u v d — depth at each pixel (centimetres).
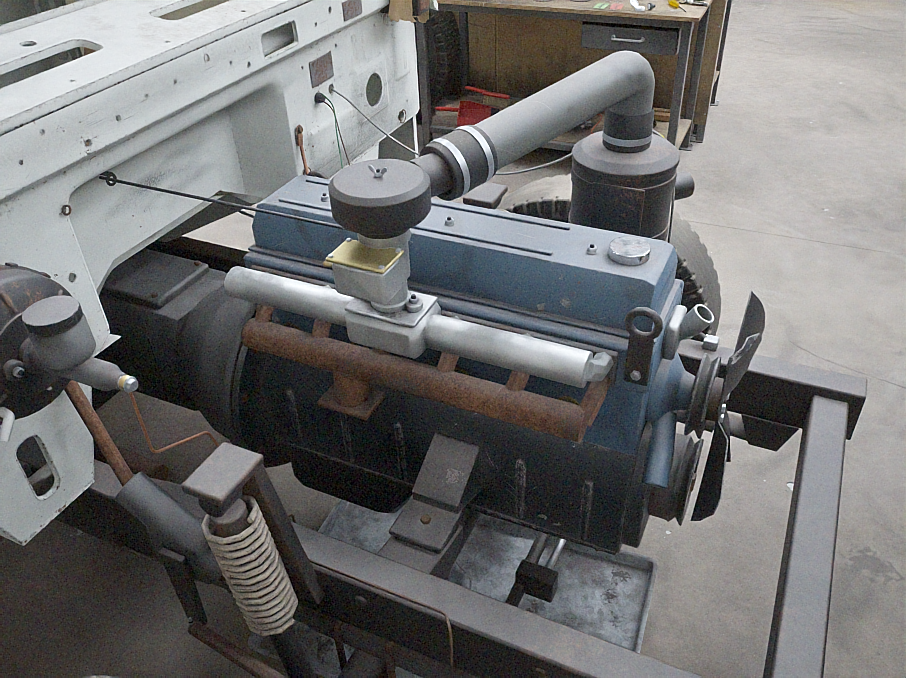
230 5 151.1
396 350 116.9
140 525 147.3
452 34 421.4
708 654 181.0
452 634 120.1
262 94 166.3
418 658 131.3
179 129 142.6
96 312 134.4
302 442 161.1
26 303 105.9
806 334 277.7
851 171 381.9
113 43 131.3
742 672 177.2
